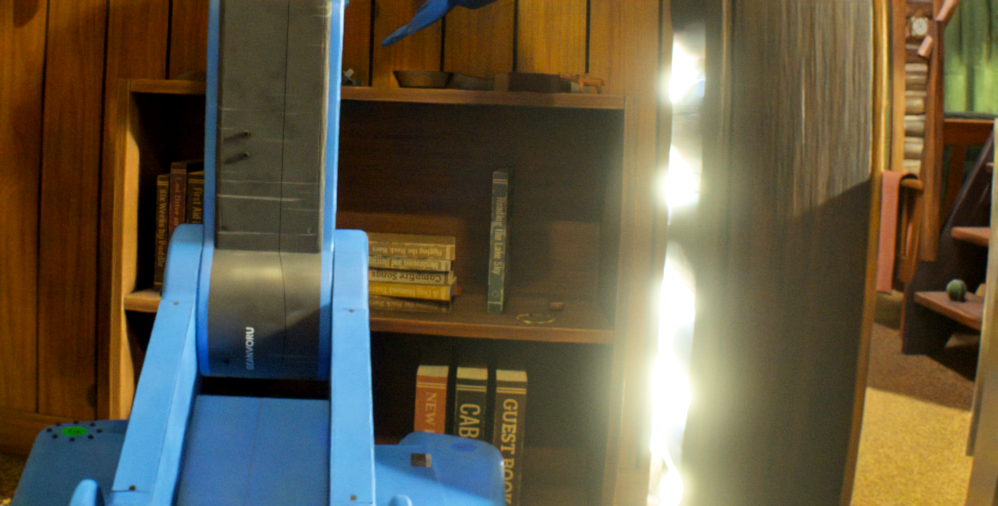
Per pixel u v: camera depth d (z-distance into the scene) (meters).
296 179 0.863
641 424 1.596
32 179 1.782
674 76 1.799
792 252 1.180
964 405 2.111
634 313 1.594
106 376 1.742
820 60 1.186
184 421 0.779
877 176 1.170
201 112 1.722
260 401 0.855
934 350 2.659
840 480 1.154
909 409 2.127
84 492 0.615
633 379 1.589
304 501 0.749
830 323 1.167
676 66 1.762
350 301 0.841
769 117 1.194
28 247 1.778
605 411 1.389
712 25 1.252
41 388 1.763
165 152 1.672
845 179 1.173
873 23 1.180
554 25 1.636
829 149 1.178
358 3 1.693
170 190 1.536
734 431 1.182
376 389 1.651
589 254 1.601
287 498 0.751
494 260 1.473
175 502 0.729
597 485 1.407
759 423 1.177
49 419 1.754
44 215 1.775
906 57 6.051
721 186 1.204
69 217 1.766
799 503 1.162
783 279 1.181
